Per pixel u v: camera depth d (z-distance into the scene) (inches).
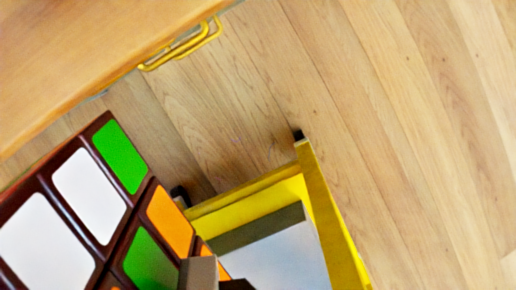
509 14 37.02
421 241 44.65
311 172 30.33
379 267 45.67
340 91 39.93
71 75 8.54
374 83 39.63
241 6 37.70
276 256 30.98
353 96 40.05
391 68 39.16
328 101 40.25
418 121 40.66
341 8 37.58
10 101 8.71
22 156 42.38
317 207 24.77
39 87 8.61
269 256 30.99
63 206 2.41
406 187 42.76
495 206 43.35
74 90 8.64
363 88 39.80
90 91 9.18
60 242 2.21
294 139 41.42
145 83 39.95
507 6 36.78
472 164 41.91
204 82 39.90
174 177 42.79
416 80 39.44
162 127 41.25
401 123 40.76
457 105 40.07
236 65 39.35
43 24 8.19
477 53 38.41
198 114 40.82
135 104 40.58
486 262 45.55
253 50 38.91
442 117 40.48
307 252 30.85
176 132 41.38
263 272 31.41
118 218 2.92
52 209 2.28
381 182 42.63
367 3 37.37
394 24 37.89
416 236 44.47
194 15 8.21
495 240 44.65
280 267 31.26
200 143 41.69
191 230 4.01
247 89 40.02
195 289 2.60
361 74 39.40
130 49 8.37
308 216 32.54
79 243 2.37
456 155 41.65
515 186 42.60
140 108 40.70
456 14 37.34
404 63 38.98
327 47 38.71
